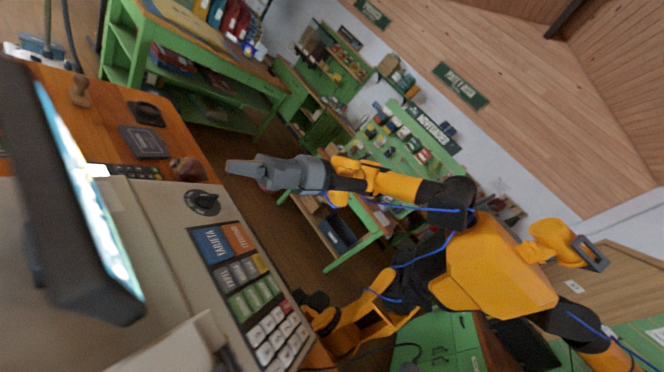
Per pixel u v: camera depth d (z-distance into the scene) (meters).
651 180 2.156
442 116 3.025
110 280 0.104
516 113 2.618
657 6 1.511
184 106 1.952
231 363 0.197
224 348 0.200
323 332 0.832
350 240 2.171
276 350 0.284
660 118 1.835
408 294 0.696
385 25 3.248
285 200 2.317
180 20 1.394
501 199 2.783
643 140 2.065
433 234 0.709
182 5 1.713
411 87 3.079
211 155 1.975
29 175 0.109
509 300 0.503
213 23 1.938
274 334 0.295
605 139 2.278
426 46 3.020
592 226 2.267
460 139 2.948
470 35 2.754
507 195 2.760
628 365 0.487
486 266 0.496
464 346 1.355
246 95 2.286
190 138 0.661
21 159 0.111
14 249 0.178
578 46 2.227
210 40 1.509
